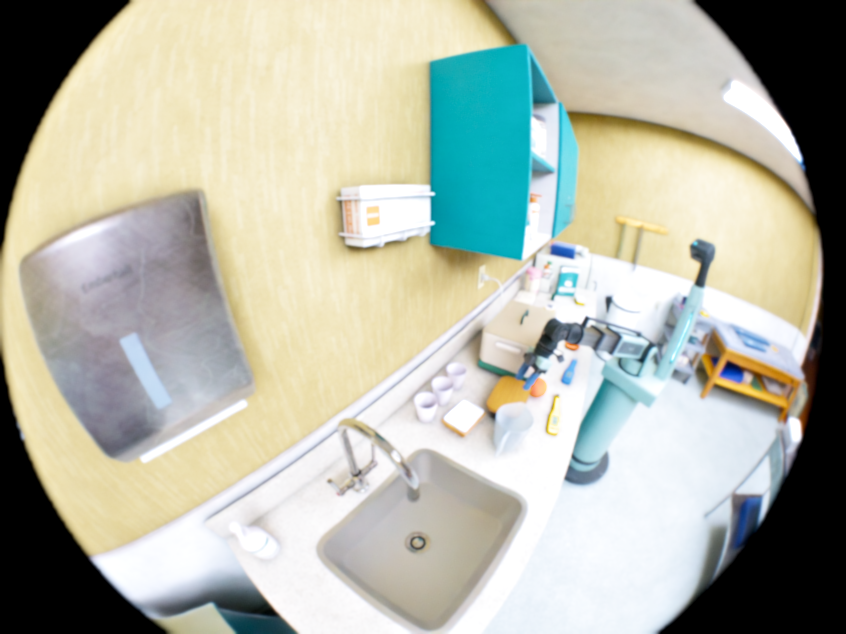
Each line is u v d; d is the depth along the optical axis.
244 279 0.411
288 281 0.488
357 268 0.630
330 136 0.458
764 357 0.896
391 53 0.481
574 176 1.456
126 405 0.179
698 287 0.698
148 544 0.205
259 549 0.338
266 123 0.347
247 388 0.343
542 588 0.674
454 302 1.115
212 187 0.317
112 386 0.164
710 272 1.658
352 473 0.562
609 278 2.544
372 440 0.392
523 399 0.825
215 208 0.333
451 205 0.749
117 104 0.128
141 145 0.196
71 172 0.107
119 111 0.138
